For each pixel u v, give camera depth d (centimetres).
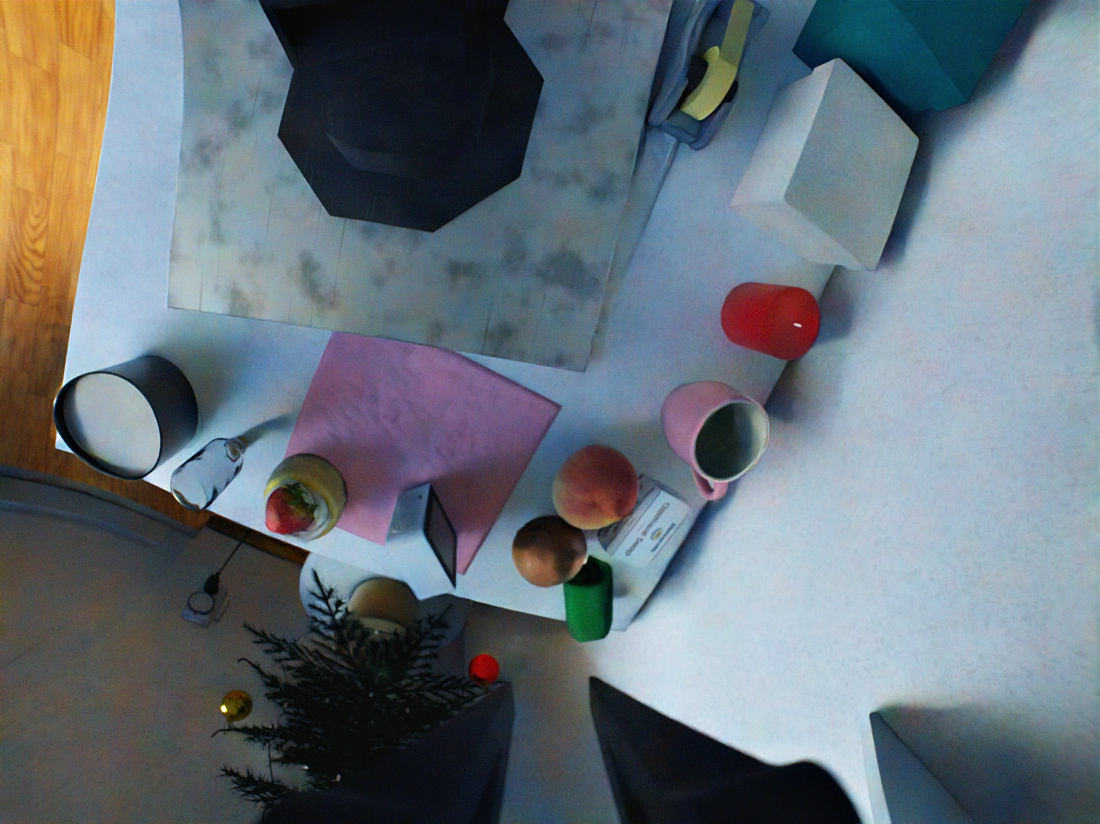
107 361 29.8
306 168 28.4
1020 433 23.8
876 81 33.1
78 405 25.7
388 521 41.8
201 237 28.2
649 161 36.9
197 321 31.5
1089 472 19.5
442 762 6.1
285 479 34.2
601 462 38.7
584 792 48.6
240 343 33.2
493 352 37.6
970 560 24.2
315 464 36.7
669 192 38.3
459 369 38.9
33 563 75.6
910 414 33.2
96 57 68.5
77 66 68.4
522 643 84.8
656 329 42.2
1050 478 21.1
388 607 71.2
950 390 30.2
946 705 21.4
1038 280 25.0
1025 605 20.0
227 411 34.6
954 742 20.2
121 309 28.9
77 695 55.0
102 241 27.0
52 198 73.2
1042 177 26.4
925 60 27.5
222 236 28.8
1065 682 17.6
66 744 50.9
